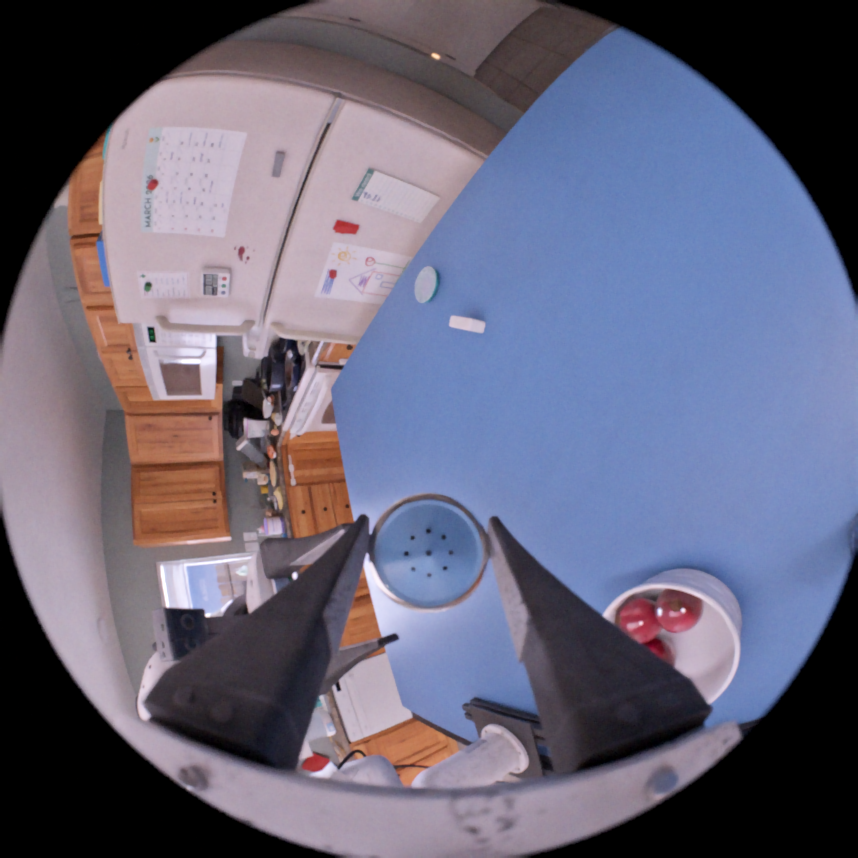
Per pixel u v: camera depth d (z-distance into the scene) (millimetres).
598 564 423
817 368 198
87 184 531
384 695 2014
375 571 140
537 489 516
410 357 816
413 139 573
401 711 2009
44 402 1057
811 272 183
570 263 448
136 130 306
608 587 407
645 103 291
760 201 213
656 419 362
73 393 1473
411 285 808
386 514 149
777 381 240
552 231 467
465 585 137
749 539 261
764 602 232
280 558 234
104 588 1619
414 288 797
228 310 886
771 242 218
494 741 469
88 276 870
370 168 616
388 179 652
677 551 333
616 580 398
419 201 731
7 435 638
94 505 1759
